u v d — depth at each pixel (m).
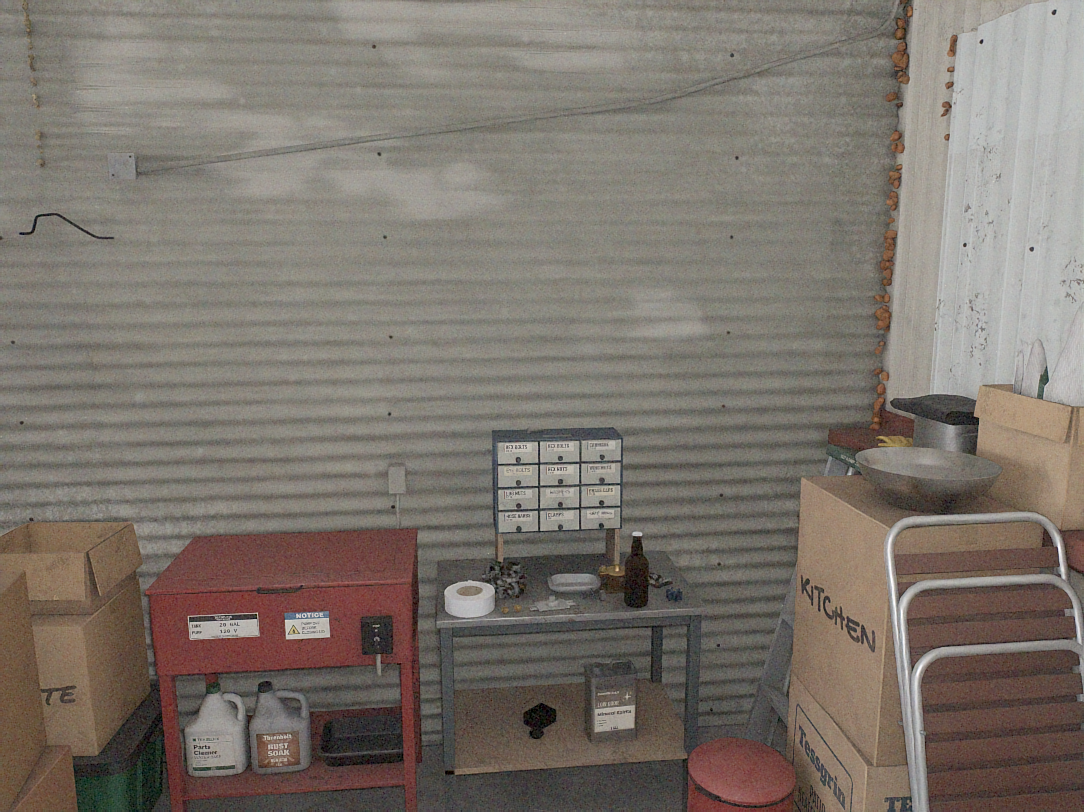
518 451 2.764
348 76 2.720
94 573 2.434
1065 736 1.811
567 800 2.834
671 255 2.931
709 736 3.211
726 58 2.833
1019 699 1.840
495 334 2.910
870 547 1.976
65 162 2.673
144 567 2.921
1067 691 1.826
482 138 2.793
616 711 2.720
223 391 2.854
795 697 2.448
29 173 2.653
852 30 2.882
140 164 2.699
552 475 2.792
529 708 2.942
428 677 3.109
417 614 2.820
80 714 2.430
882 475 1.991
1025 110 2.303
